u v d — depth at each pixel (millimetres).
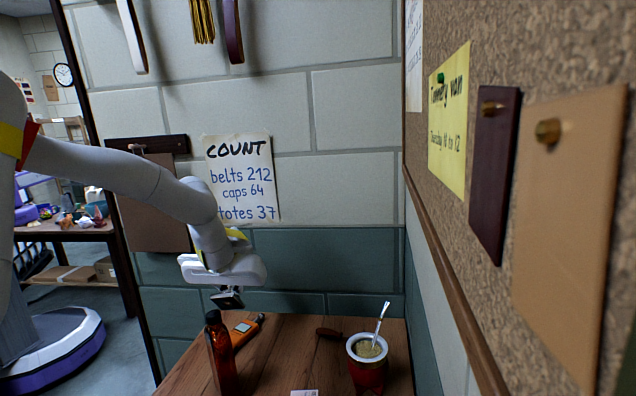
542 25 108
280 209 974
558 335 97
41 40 4262
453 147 237
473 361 177
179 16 861
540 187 105
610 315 80
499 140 140
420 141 430
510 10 133
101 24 905
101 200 2605
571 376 91
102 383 1897
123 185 498
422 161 415
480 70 173
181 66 900
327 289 1026
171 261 1102
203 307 1138
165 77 917
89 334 2037
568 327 92
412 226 724
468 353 187
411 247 758
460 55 210
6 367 1781
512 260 129
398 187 892
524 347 127
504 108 133
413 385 765
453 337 319
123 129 987
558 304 96
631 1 72
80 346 1970
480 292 182
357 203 926
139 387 1844
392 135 854
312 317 974
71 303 2782
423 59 382
